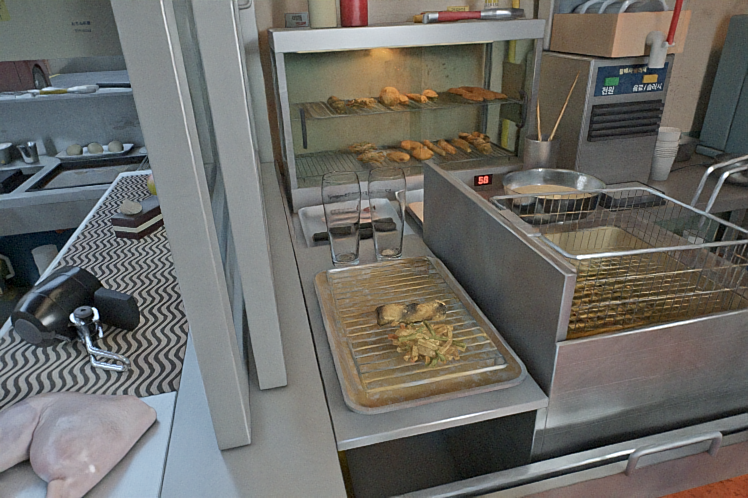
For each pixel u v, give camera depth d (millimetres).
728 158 1462
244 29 1202
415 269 771
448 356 511
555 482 496
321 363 583
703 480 547
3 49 1835
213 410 437
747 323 540
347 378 540
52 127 1985
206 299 390
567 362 501
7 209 1546
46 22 1830
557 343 491
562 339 506
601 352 506
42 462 418
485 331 604
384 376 556
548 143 1168
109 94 1846
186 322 656
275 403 515
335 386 546
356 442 480
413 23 1186
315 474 434
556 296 493
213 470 442
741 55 1496
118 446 450
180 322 656
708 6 1562
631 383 538
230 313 438
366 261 815
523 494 485
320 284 729
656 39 1124
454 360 576
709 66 1654
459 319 651
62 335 595
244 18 1192
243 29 1201
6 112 1927
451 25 1092
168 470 443
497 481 502
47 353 605
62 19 1837
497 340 579
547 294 509
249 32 1207
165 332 636
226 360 418
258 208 444
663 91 1271
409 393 530
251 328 495
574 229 928
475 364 569
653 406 564
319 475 433
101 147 1970
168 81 319
